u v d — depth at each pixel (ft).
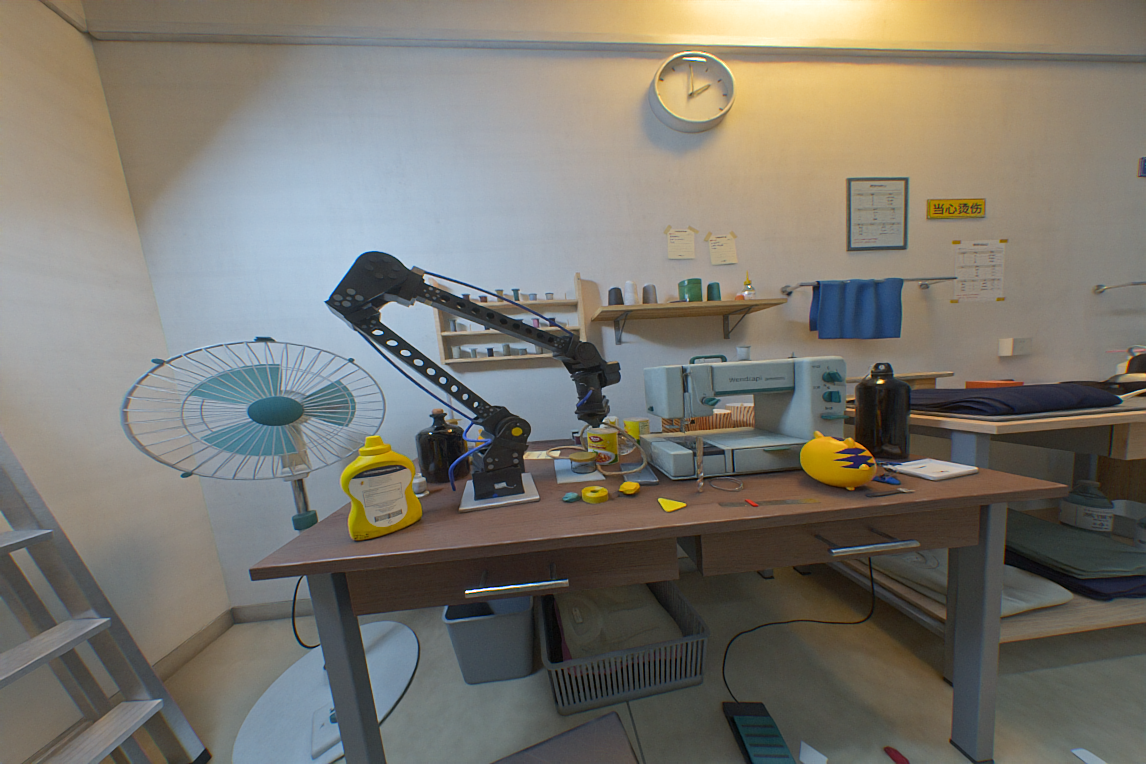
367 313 1.308
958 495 1.401
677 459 1.766
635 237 3.138
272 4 2.678
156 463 2.706
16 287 2.070
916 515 1.536
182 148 2.731
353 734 1.404
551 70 2.915
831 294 3.089
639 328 3.237
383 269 1.322
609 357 3.242
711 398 1.780
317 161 2.830
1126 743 1.800
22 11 2.236
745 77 3.068
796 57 3.090
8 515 1.676
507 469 1.656
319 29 2.664
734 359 3.360
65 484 2.183
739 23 3.012
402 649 2.680
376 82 2.804
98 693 1.779
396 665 2.525
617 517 1.389
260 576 1.167
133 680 1.824
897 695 2.129
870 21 3.114
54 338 2.209
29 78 2.232
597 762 1.029
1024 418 1.817
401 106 2.841
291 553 1.250
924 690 2.151
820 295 3.077
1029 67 3.301
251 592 3.181
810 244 3.299
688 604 2.489
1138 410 1.895
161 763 1.994
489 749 1.961
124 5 2.591
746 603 3.036
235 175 2.786
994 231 3.462
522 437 1.715
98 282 2.470
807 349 3.419
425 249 2.984
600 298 3.172
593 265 3.132
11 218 2.082
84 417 2.311
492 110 2.908
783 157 3.181
